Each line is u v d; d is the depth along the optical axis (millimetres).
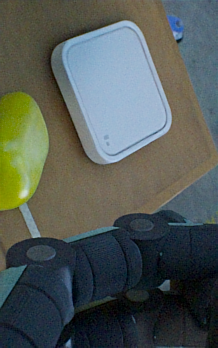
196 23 1935
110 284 227
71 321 236
